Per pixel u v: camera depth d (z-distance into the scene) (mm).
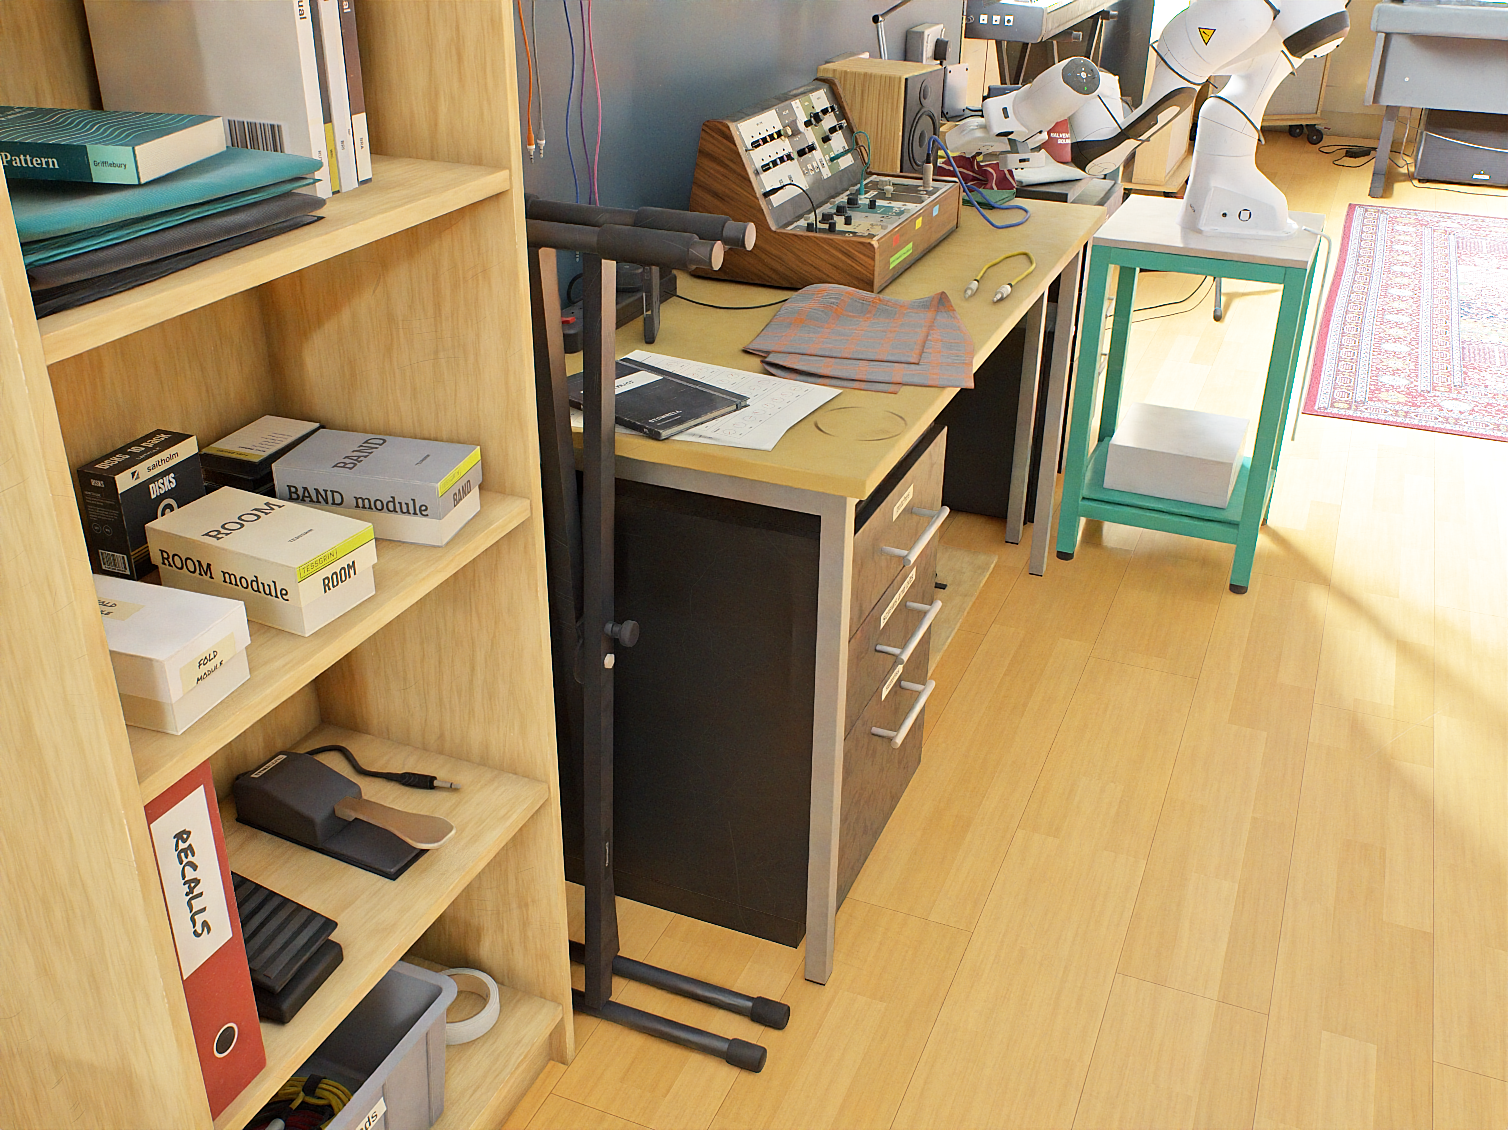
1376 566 3005
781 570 1709
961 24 3699
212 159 1083
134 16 1159
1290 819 2231
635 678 1866
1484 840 2191
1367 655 2680
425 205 1177
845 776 1851
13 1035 1168
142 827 1003
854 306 2018
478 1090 1607
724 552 1730
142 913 1024
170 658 1024
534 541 1447
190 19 1139
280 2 1101
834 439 1627
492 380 1384
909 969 1928
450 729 1605
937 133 2623
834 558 1617
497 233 1314
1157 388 3948
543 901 1663
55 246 897
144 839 1007
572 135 2012
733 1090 1740
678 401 1685
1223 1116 1714
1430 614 2823
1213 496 2888
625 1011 1816
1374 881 2102
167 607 1085
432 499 1303
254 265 1006
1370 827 2216
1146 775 2331
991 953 1958
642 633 1831
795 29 2686
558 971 1704
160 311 934
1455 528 3175
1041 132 2589
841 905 2041
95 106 1225
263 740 1590
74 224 890
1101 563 3002
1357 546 3089
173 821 1054
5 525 904
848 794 1882
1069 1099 1734
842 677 1696
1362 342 4310
